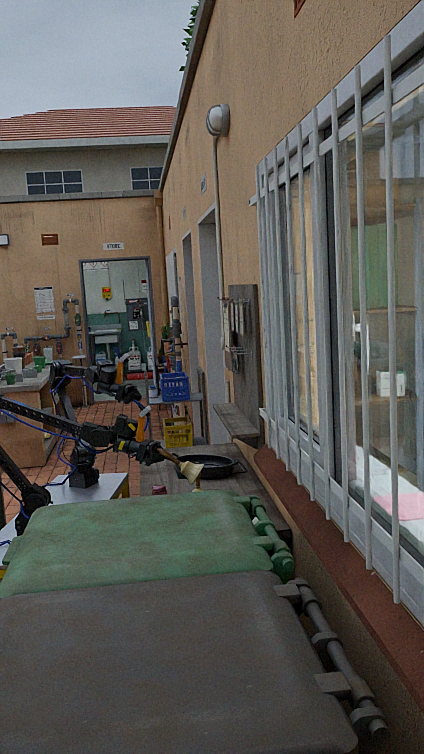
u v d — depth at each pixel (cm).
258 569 149.4
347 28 127.5
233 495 197.6
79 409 919.3
